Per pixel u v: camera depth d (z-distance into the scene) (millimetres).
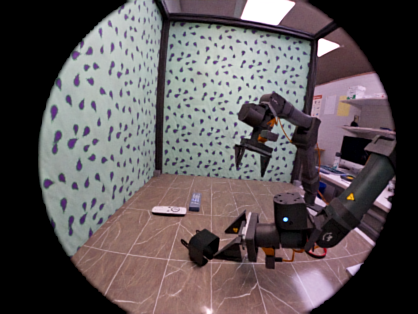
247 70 979
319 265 422
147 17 661
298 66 980
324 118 2323
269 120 525
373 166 263
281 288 351
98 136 471
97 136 467
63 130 330
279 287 354
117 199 612
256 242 346
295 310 286
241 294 334
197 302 307
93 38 362
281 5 1641
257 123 510
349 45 2097
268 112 551
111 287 300
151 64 817
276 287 354
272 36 934
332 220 293
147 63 766
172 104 1009
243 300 319
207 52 946
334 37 2034
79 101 372
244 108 509
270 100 515
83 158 412
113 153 566
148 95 837
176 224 576
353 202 273
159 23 821
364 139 1461
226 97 1012
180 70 965
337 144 2047
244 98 1017
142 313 258
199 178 1074
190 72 970
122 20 476
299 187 1075
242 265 421
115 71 513
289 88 1011
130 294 297
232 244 326
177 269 388
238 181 1088
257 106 492
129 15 509
